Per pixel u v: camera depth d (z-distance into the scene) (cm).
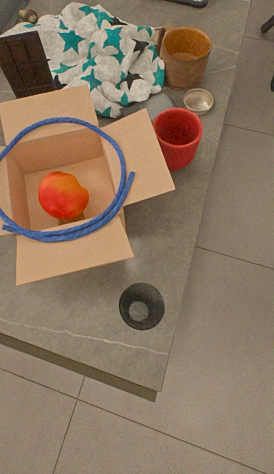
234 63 58.8
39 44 40.4
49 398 116.2
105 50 55.7
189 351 120.7
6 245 45.6
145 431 110.6
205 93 54.7
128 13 66.3
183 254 43.8
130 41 54.1
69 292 42.3
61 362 39.3
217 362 118.7
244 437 108.6
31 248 35.6
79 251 34.4
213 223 142.4
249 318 124.8
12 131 42.4
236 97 172.9
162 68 53.6
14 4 67.4
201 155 50.6
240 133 162.6
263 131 162.5
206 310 126.8
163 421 111.6
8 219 36.1
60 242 35.7
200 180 48.7
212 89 56.4
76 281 42.9
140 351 38.9
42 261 34.0
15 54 41.0
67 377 118.9
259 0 206.8
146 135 40.2
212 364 118.5
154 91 55.1
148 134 40.2
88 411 113.9
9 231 36.3
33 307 41.7
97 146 47.5
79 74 54.2
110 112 52.8
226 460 106.2
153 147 39.3
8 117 42.7
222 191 149.0
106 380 38.3
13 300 42.2
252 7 204.2
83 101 43.3
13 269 44.0
